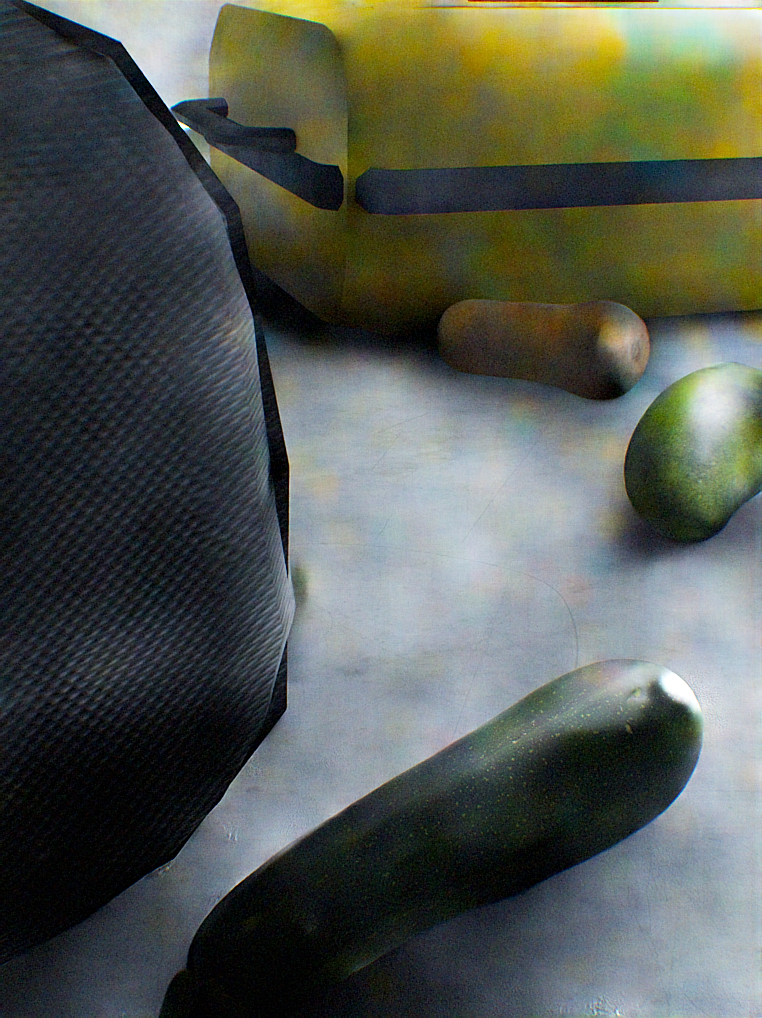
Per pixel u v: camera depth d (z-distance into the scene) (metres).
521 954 0.402
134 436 0.339
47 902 0.369
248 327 0.370
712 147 0.980
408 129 0.907
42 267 0.314
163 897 0.422
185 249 0.338
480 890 0.393
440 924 0.392
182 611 0.362
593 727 0.424
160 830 0.384
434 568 0.642
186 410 0.345
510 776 0.404
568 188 0.951
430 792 0.392
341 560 0.648
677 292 1.020
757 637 0.585
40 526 0.333
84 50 0.331
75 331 0.323
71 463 0.333
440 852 0.383
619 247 0.983
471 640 0.578
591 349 0.841
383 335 1.006
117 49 0.335
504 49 0.921
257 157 1.053
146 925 0.410
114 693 0.359
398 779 0.401
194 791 0.386
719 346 0.996
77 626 0.347
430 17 0.921
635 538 0.678
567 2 0.989
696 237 1.000
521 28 0.933
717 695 0.540
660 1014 0.381
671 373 0.933
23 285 0.313
